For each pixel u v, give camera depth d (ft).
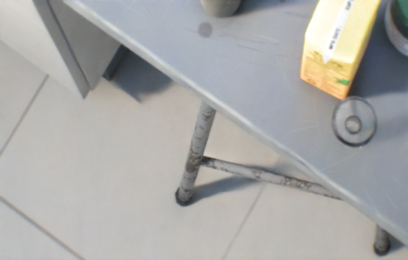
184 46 3.000
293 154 2.933
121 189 5.935
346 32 2.632
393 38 2.916
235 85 2.974
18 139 6.009
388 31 2.932
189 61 2.992
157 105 6.020
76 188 5.945
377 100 2.953
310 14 3.006
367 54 2.979
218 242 5.861
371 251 5.824
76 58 5.186
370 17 2.641
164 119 6.003
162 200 5.916
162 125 5.997
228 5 2.928
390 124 2.939
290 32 2.998
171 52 2.998
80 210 5.920
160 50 3.001
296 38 2.994
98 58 5.504
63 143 5.996
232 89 2.972
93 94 6.045
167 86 6.039
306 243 5.844
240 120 2.964
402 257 5.812
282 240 5.852
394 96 2.953
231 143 5.964
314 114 2.951
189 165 5.302
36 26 4.726
